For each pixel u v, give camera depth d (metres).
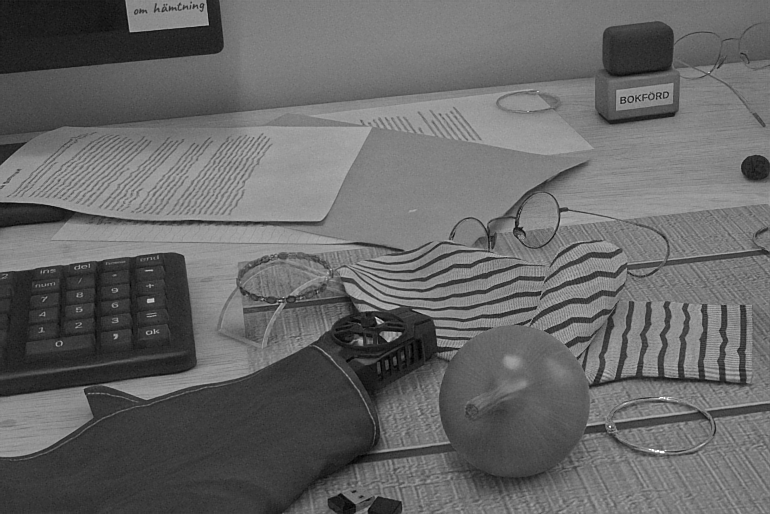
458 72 1.254
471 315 0.815
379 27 1.227
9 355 0.800
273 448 0.668
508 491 0.668
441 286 0.845
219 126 1.201
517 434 0.647
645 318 0.802
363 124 1.182
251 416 0.711
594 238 0.934
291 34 1.218
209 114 1.238
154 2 1.034
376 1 1.217
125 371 0.791
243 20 1.207
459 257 0.849
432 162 1.085
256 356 0.809
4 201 1.017
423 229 0.950
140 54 1.050
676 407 0.730
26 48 1.036
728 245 0.912
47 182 1.056
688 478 0.669
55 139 1.147
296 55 1.227
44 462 0.708
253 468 0.654
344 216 0.994
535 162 1.069
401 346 0.744
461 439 0.661
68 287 0.859
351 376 0.721
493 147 1.108
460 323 0.811
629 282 0.870
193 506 0.630
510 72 1.261
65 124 1.223
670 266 0.887
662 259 0.898
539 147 1.105
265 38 1.216
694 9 1.261
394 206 0.995
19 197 1.027
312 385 0.720
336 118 1.201
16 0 1.020
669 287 0.860
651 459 0.686
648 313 0.807
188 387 0.756
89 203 1.028
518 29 1.246
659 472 0.675
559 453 0.657
